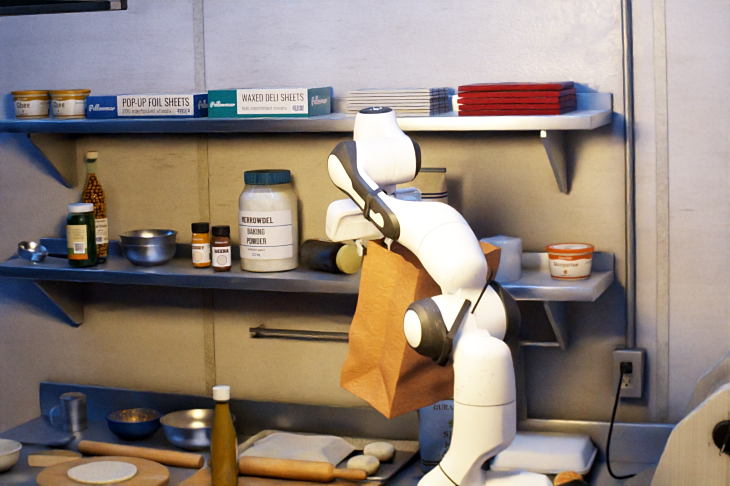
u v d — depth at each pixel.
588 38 3.419
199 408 3.865
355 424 3.682
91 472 3.348
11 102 4.095
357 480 3.254
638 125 3.380
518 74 3.494
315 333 3.681
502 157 3.520
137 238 3.703
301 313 3.759
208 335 3.870
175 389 3.923
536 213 3.492
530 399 3.517
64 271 3.729
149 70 3.907
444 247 2.551
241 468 3.342
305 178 3.736
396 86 3.624
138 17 3.914
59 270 3.736
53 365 4.082
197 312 3.883
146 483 3.282
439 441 3.363
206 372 3.878
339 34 3.679
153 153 3.914
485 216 3.545
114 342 3.994
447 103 3.493
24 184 4.090
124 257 3.759
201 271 3.628
